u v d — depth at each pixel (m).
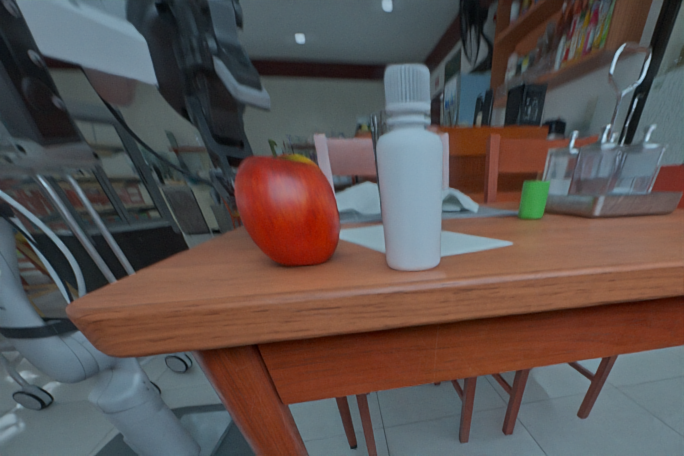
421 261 0.180
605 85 2.315
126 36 0.197
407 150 0.145
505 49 3.240
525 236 0.290
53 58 4.834
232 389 0.212
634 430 1.151
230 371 0.204
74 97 5.141
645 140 0.415
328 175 0.831
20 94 0.189
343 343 0.222
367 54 5.274
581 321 0.263
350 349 0.227
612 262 0.193
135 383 0.528
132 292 0.161
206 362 0.197
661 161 2.042
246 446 0.702
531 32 2.974
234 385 0.211
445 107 3.975
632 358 1.608
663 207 0.416
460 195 0.488
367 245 0.263
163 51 0.212
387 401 1.338
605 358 1.034
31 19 0.179
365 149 0.832
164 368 1.629
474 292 0.177
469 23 3.333
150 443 0.578
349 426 1.017
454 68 4.575
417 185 0.155
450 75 4.752
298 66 5.488
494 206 0.635
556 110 2.841
